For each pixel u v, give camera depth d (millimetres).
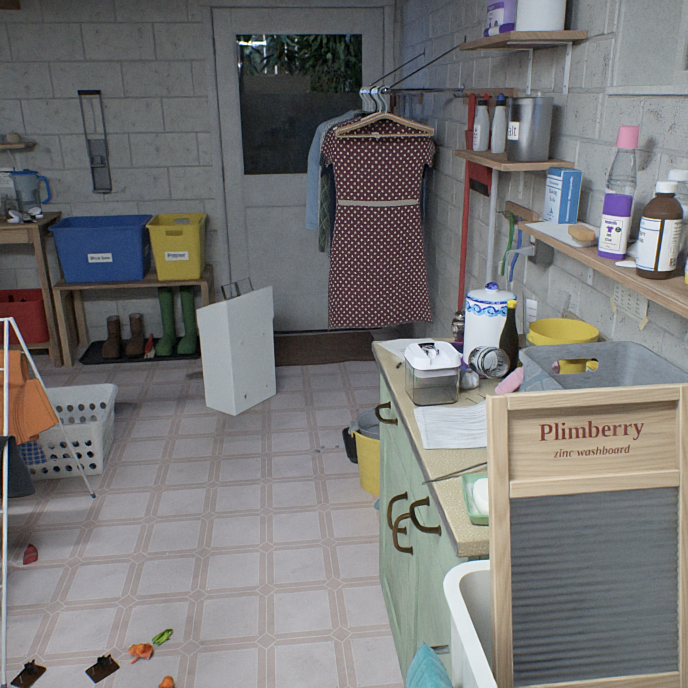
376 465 2669
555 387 1179
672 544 1015
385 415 1834
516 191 2260
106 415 2840
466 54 2752
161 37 3908
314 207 3516
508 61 2286
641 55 1592
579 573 1002
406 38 3891
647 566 1014
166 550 2421
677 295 1126
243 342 3361
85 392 3136
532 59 2064
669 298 1113
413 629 1567
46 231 4022
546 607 1003
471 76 2699
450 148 3078
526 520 987
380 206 3124
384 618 2095
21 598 2198
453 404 1485
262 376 3535
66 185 4123
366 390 3698
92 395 3144
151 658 1958
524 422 981
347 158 3037
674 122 1366
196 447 3124
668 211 1175
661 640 1022
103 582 2266
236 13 3908
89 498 2739
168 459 3024
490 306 1603
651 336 1486
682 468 998
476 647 862
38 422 2124
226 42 3954
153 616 2115
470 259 2835
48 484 2842
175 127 4078
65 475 2878
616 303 1623
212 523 2570
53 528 2552
